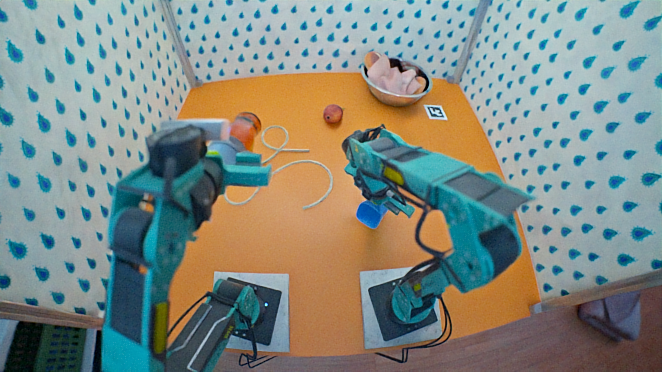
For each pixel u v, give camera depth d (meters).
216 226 0.702
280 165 0.810
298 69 1.048
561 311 1.247
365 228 0.707
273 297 0.581
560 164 0.525
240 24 0.829
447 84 1.064
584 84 0.404
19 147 0.271
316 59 1.008
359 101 0.968
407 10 0.799
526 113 0.649
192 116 0.935
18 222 0.269
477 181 0.257
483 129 0.920
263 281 0.614
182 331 0.329
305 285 0.627
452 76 1.059
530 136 0.645
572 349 1.094
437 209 0.281
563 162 0.513
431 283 0.341
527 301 0.576
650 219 0.271
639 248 0.289
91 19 0.393
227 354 1.201
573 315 1.218
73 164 0.413
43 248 0.319
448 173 0.281
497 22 0.687
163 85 0.803
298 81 1.032
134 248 0.187
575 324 1.182
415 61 1.010
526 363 1.103
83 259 0.429
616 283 0.317
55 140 0.356
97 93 0.472
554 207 0.554
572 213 0.484
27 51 0.258
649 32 0.229
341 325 0.576
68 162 0.397
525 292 0.591
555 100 0.514
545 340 1.161
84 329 0.799
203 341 0.325
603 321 1.034
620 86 0.311
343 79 1.042
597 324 1.094
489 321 0.560
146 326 0.179
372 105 0.958
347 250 0.676
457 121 0.935
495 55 0.751
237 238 0.686
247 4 0.759
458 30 0.850
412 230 0.704
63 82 0.356
